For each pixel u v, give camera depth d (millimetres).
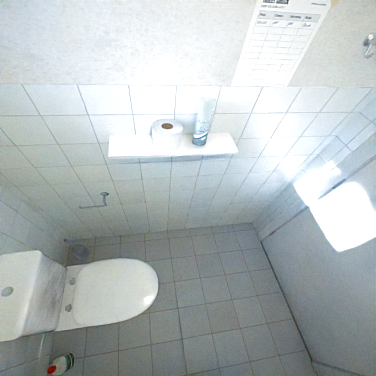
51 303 1030
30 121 743
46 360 1263
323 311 1259
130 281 1215
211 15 551
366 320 999
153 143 815
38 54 573
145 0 506
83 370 1278
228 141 890
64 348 1336
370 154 898
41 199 1187
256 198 1583
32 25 517
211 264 1755
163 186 1247
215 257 1796
